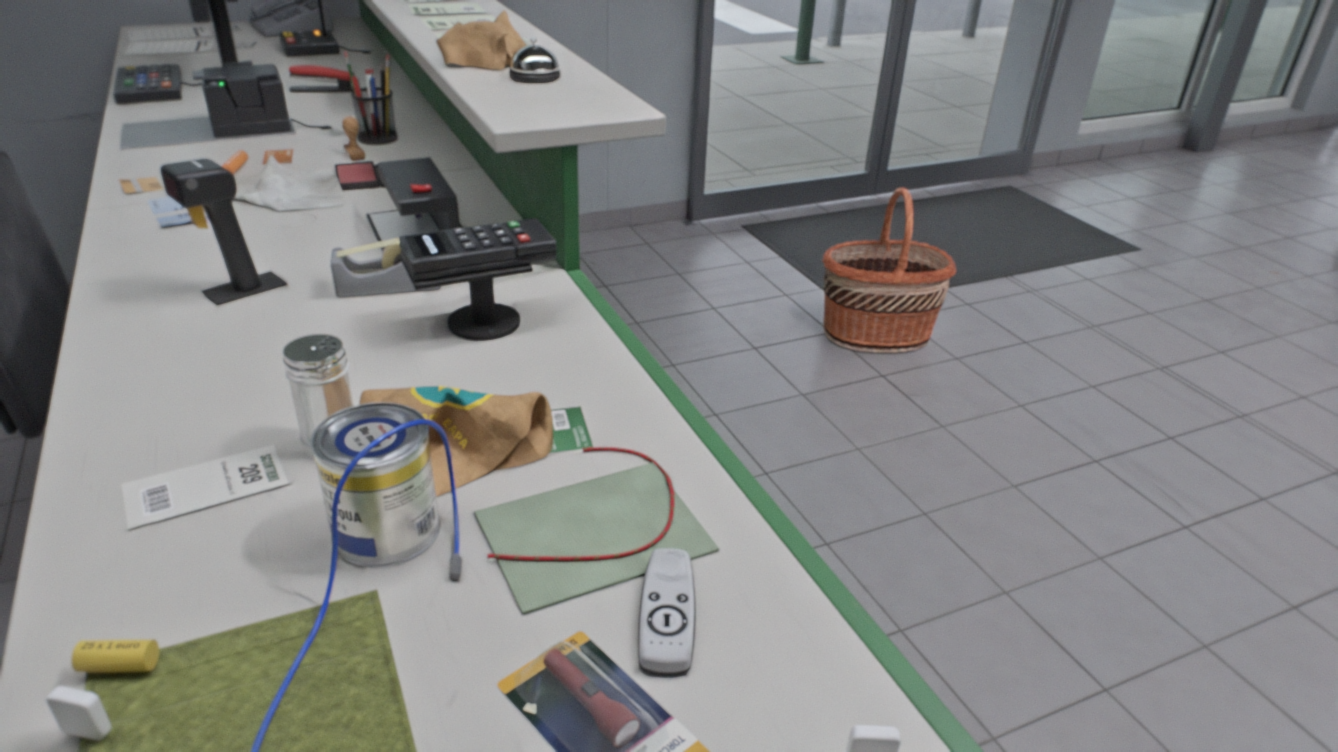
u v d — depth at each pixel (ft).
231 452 3.292
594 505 3.102
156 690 2.404
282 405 3.553
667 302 10.776
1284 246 12.952
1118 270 12.038
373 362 3.843
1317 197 14.730
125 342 3.902
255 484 3.141
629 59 11.444
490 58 4.984
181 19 9.246
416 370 3.804
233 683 2.432
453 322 4.105
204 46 8.263
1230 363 10.074
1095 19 14.305
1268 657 6.526
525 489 3.181
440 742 2.323
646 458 3.341
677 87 11.910
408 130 6.465
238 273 4.247
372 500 2.694
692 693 2.481
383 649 2.547
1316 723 6.060
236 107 6.111
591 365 3.891
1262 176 15.513
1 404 5.471
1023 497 7.950
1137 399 9.371
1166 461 8.482
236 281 4.268
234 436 3.373
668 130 12.171
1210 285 11.759
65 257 9.903
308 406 3.156
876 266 10.345
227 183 3.988
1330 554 7.480
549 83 4.831
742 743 2.355
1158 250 12.654
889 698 2.493
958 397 9.270
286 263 4.602
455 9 6.363
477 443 3.242
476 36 4.969
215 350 3.875
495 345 4.000
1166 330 10.670
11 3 8.614
